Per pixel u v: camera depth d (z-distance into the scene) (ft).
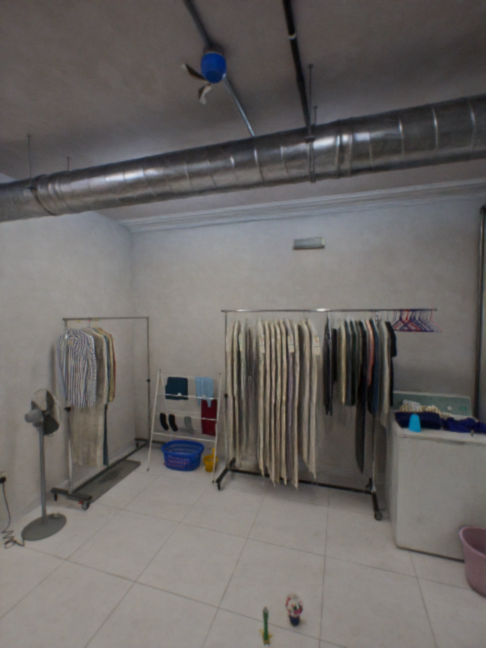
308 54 4.558
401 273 10.337
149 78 5.013
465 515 7.236
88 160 7.684
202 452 12.921
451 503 7.314
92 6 3.837
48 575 6.996
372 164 4.854
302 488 10.434
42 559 7.453
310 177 5.211
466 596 6.446
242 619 5.976
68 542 8.004
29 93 5.346
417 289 10.213
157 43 4.364
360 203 10.417
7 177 8.519
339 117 6.026
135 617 6.022
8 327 8.589
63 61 4.671
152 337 13.449
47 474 9.790
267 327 9.643
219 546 7.848
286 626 5.840
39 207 6.914
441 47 4.446
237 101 5.444
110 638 5.635
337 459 11.263
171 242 12.948
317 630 5.764
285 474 9.517
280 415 10.072
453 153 4.533
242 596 6.461
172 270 12.994
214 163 5.419
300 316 11.436
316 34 4.231
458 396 8.891
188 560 7.407
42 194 6.677
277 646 5.490
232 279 12.190
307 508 9.364
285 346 9.424
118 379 12.880
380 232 10.477
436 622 5.907
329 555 7.546
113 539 8.104
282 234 11.502
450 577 6.910
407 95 5.424
